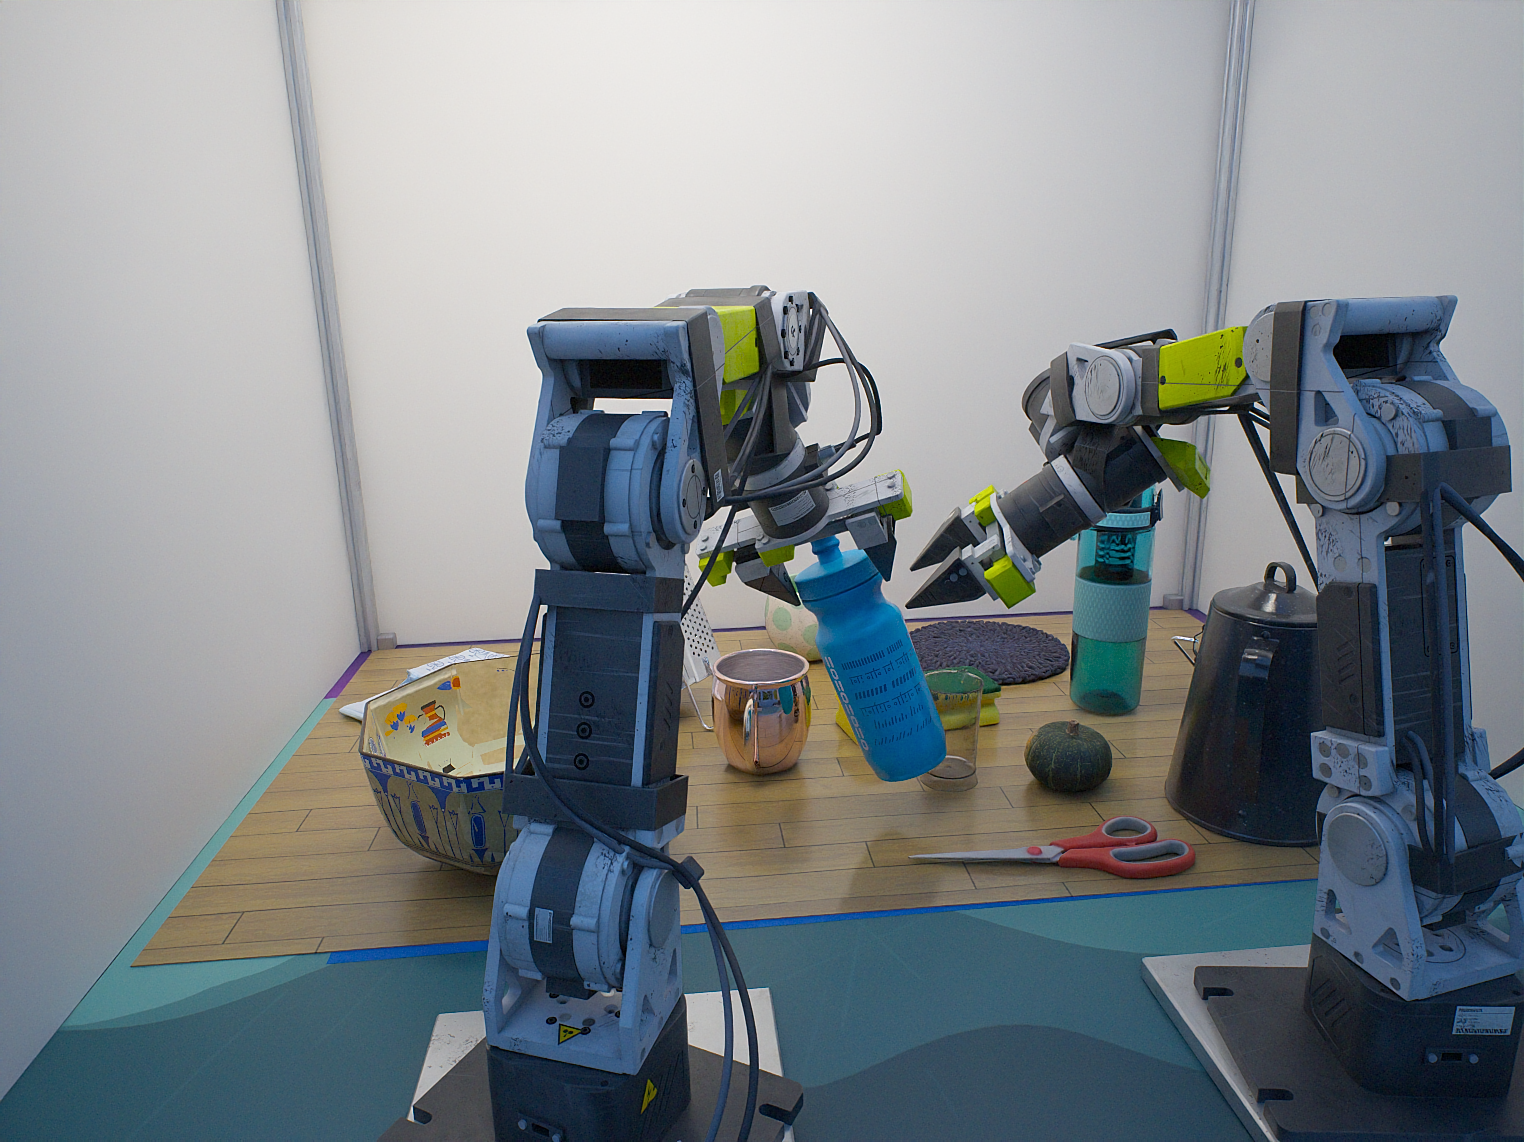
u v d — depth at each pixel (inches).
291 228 43.61
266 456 39.78
